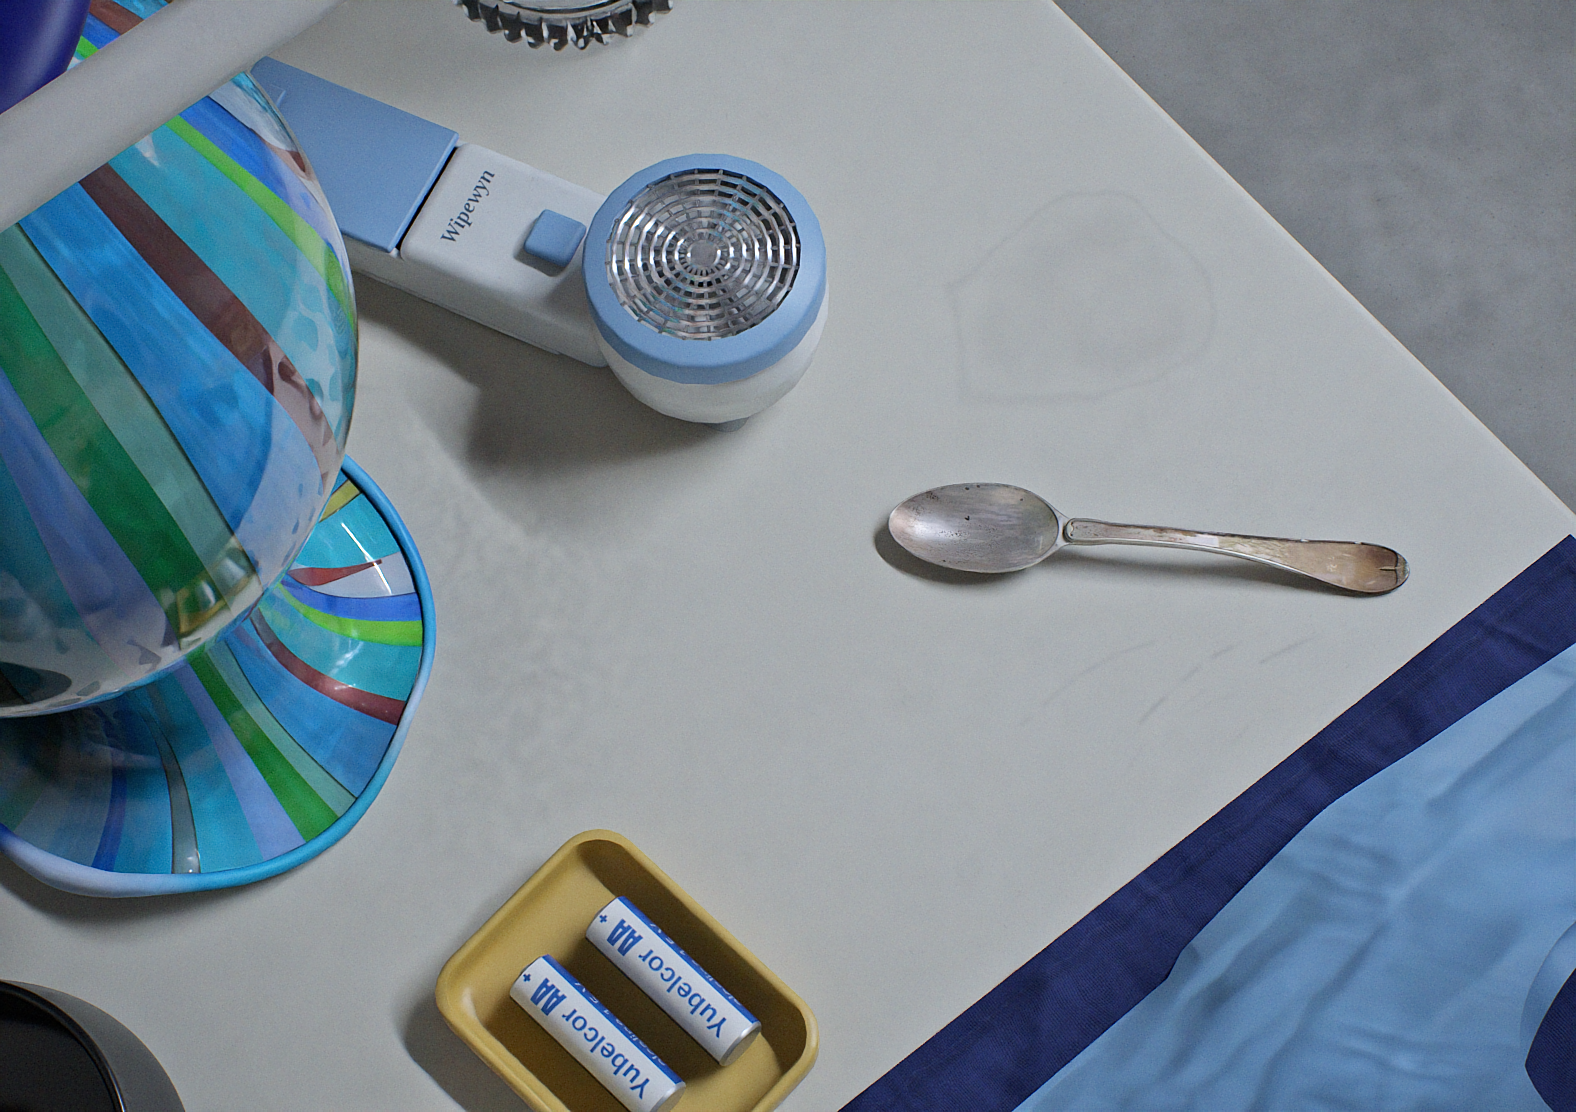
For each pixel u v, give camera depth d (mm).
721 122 806
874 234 789
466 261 762
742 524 756
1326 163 1764
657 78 813
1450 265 1732
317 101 785
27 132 225
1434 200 1750
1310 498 752
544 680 740
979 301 779
